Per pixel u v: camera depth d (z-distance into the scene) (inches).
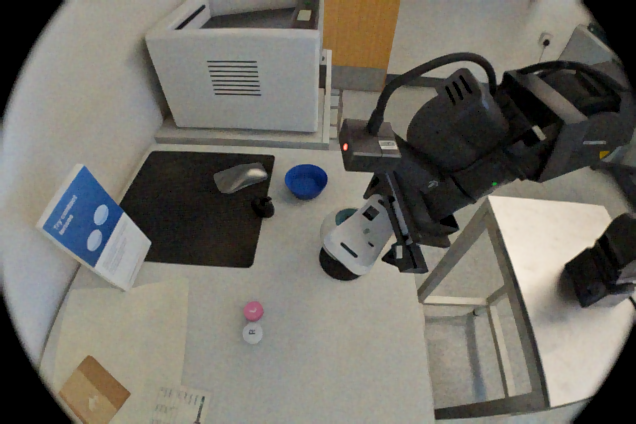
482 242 55.41
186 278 18.63
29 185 14.81
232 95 26.11
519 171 10.00
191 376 14.94
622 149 67.57
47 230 11.37
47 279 16.29
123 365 14.91
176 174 24.52
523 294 18.82
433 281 36.03
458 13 75.68
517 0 70.75
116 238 16.25
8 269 13.10
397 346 16.44
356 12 72.35
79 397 13.31
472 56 8.09
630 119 7.14
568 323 17.42
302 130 29.01
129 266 17.63
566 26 73.79
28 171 14.66
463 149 9.12
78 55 17.53
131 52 23.51
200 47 22.57
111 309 16.95
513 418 35.97
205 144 29.29
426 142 9.30
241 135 29.01
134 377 14.56
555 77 8.54
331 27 75.89
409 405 14.43
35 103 14.55
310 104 26.66
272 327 16.92
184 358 15.51
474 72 89.35
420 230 11.44
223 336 16.44
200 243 20.25
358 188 24.35
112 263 16.00
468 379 39.75
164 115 30.37
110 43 20.65
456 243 30.10
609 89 7.16
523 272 19.91
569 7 68.87
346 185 24.53
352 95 88.47
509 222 22.83
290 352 16.06
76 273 18.99
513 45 81.15
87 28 17.81
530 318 17.72
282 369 15.46
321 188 24.04
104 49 20.09
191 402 14.08
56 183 17.01
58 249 17.33
